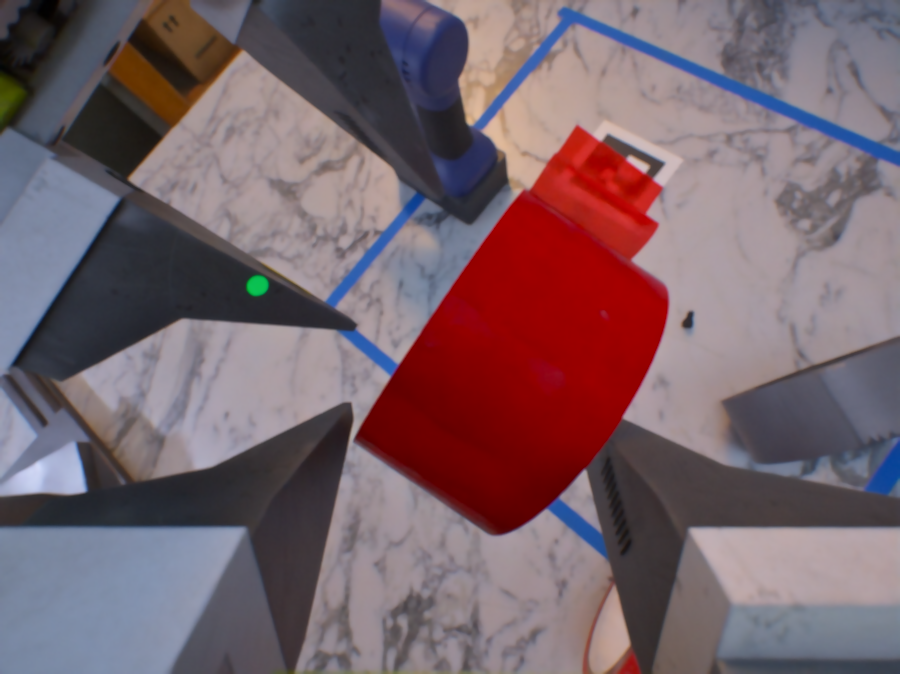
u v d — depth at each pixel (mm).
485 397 94
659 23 489
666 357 403
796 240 406
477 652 374
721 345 397
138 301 90
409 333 456
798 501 69
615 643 338
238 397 475
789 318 391
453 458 101
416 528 408
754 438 311
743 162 433
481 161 421
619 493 89
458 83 346
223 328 499
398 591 397
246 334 492
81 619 53
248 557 65
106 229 83
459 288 94
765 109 442
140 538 63
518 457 97
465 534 398
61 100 84
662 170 447
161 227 87
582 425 93
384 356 454
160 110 1317
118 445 488
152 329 94
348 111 106
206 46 1322
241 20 95
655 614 73
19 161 80
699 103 457
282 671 76
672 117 459
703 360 396
